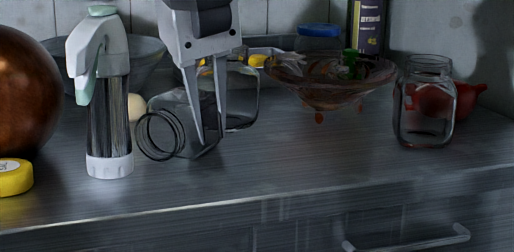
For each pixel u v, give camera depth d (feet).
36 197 2.794
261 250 3.034
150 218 2.698
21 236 2.543
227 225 2.825
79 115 3.826
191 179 3.000
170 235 2.750
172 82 4.530
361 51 4.885
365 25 4.827
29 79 2.966
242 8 5.004
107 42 2.800
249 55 4.854
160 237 2.737
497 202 3.422
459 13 4.313
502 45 3.972
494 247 3.505
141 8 4.757
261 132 3.611
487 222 3.438
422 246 3.169
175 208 2.728
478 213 3.401
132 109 3.694
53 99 3.083
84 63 2.592
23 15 4.510
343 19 5.305
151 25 4.816
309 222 3.077
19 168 2.835
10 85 2.905
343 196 2.977
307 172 3.101
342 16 5.294
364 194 3.012
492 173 3.225
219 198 2.818
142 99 3.764
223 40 2.099
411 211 3.255
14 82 2.917
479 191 3.230
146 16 4.785
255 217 2.859
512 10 3.870
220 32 2.035
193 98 2.255
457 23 4.340
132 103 3.701
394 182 3.048
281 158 3.260
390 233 3.251
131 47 4.586
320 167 3.162
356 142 3.493
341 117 3.883
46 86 3.039
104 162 2.952
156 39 4.443
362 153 3.345
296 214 2.923
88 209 2.697
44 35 4.592
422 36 4.708
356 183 2.995
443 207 3.314
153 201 2.779
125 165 2.996
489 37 4.071
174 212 2.726
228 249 2.976
